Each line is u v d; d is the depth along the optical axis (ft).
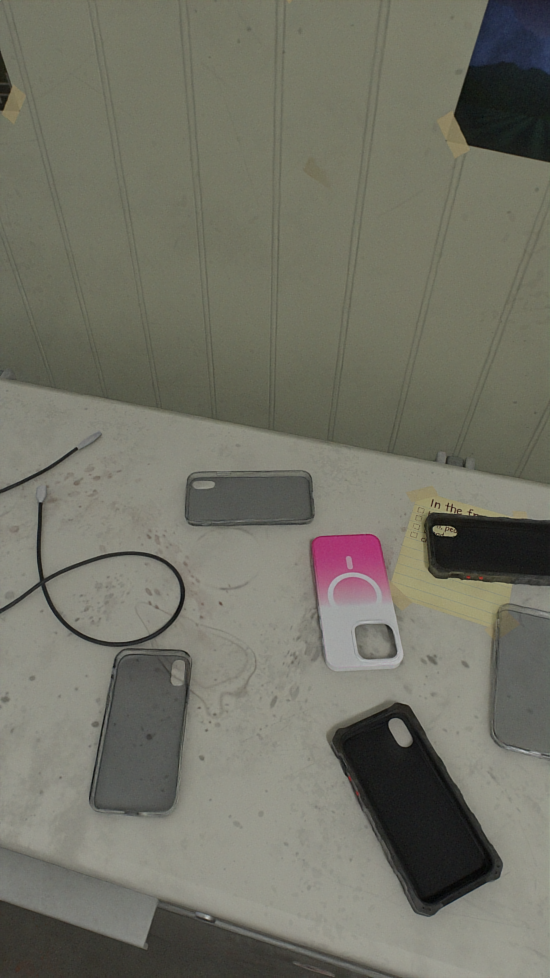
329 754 1.869
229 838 1.732
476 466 2.977
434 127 1.945
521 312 2.331
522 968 1.556
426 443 2.949
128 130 2.200
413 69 1.845
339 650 2.031
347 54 1.860
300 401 2.956
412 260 2.289
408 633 2.108
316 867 1.690
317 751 1.874
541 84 1.790
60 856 1.714
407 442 2.976
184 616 2.146
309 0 1.785
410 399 2.776
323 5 1.785
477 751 1.874
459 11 1.716
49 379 3.302
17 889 1.729
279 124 2.056
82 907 1.704
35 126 2.277
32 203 2.524
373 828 1.730
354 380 2.778
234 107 2.052
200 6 1.865
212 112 2.082
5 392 2.829
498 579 2.209
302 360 2.769
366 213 2.203
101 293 2.779
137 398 3.236
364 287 2.421
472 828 1.736
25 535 2.351
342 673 2.022
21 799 1.793
